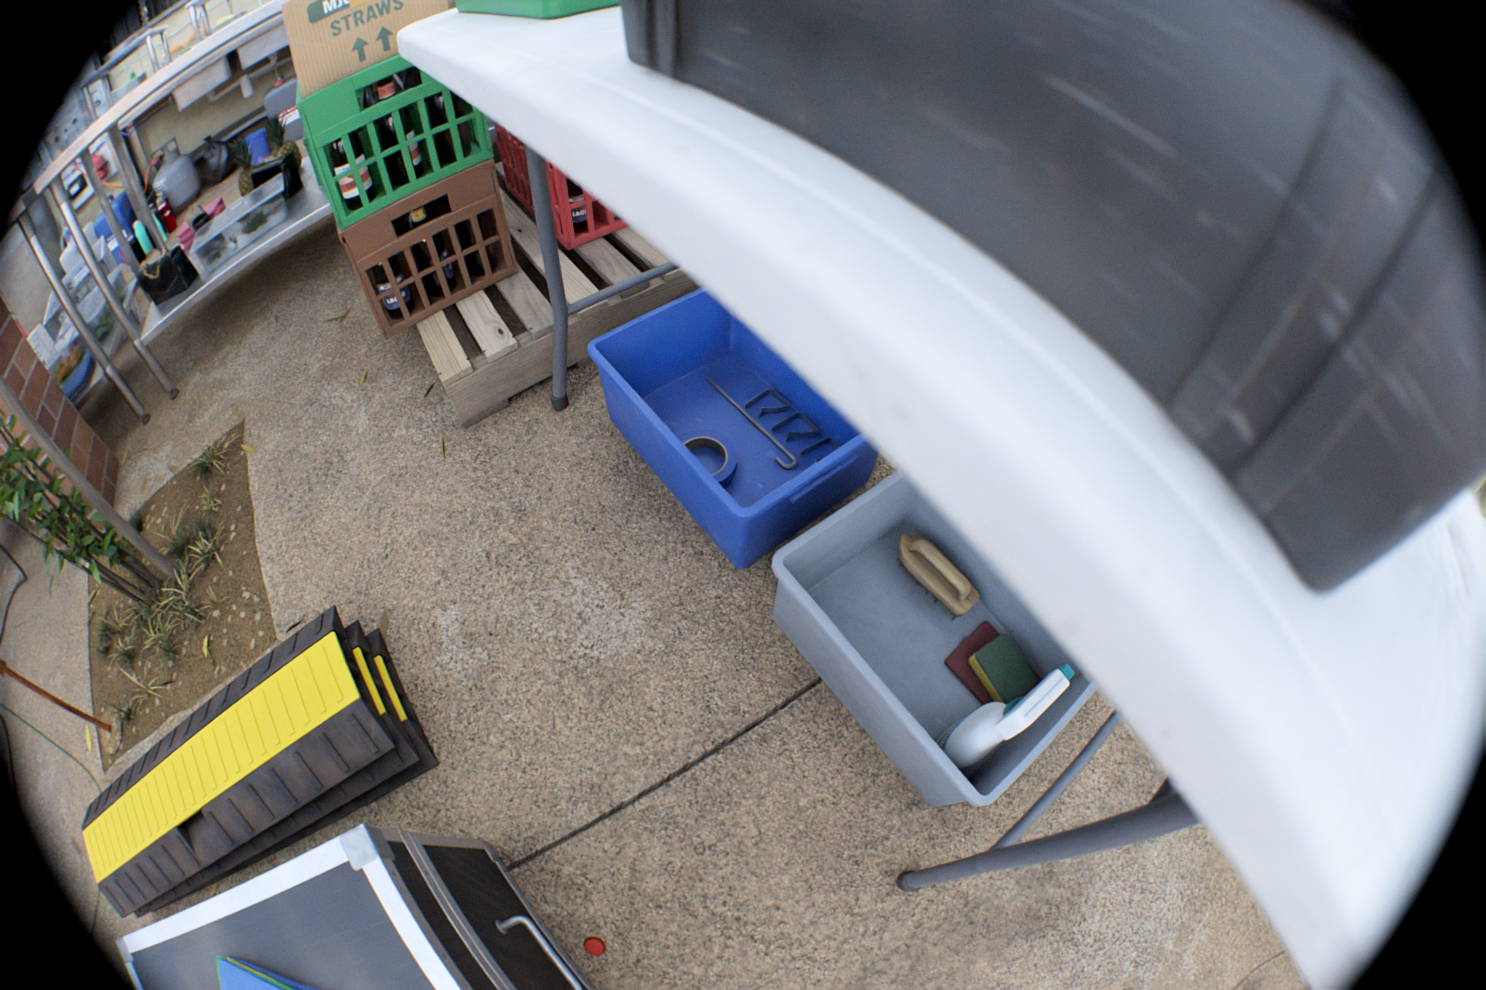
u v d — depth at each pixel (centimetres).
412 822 67.6
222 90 180.6
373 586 87.4
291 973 28.3
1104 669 12.5
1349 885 5.6
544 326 100.8
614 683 81.8
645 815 71.8
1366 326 5.9
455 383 96.0
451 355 97.2
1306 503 9.3
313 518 93.6
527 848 67.8
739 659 84.4
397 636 83.1
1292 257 6.9
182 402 110.8
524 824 69.7
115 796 45.2
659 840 70.0
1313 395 7.8
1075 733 77.4
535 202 71.7
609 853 68.5
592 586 89.6
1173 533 10.9
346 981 29.7
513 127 28.1
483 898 51.6
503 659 82.6
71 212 50.8
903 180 16.6
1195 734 10.2
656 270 98.1
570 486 99.0
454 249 96.1
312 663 66.0
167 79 51.6
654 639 85.6
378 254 85.5
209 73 143.0
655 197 19.5
